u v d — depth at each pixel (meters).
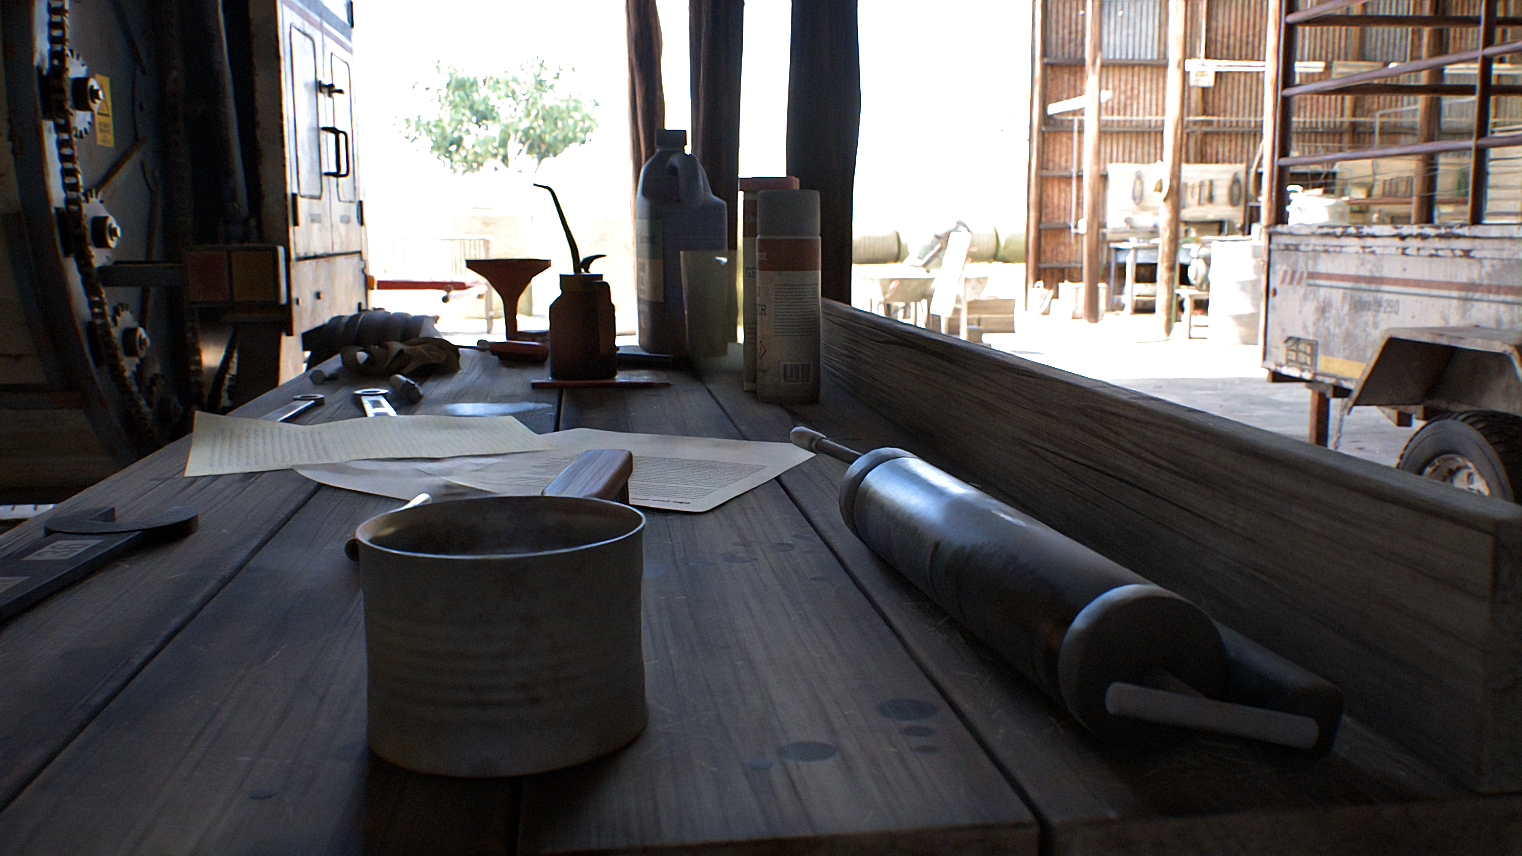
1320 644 0.519
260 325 3.218
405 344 1.742
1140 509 0.685
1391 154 3.906
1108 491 0.726
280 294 2.497
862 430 1.196
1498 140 3.418
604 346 1.541
